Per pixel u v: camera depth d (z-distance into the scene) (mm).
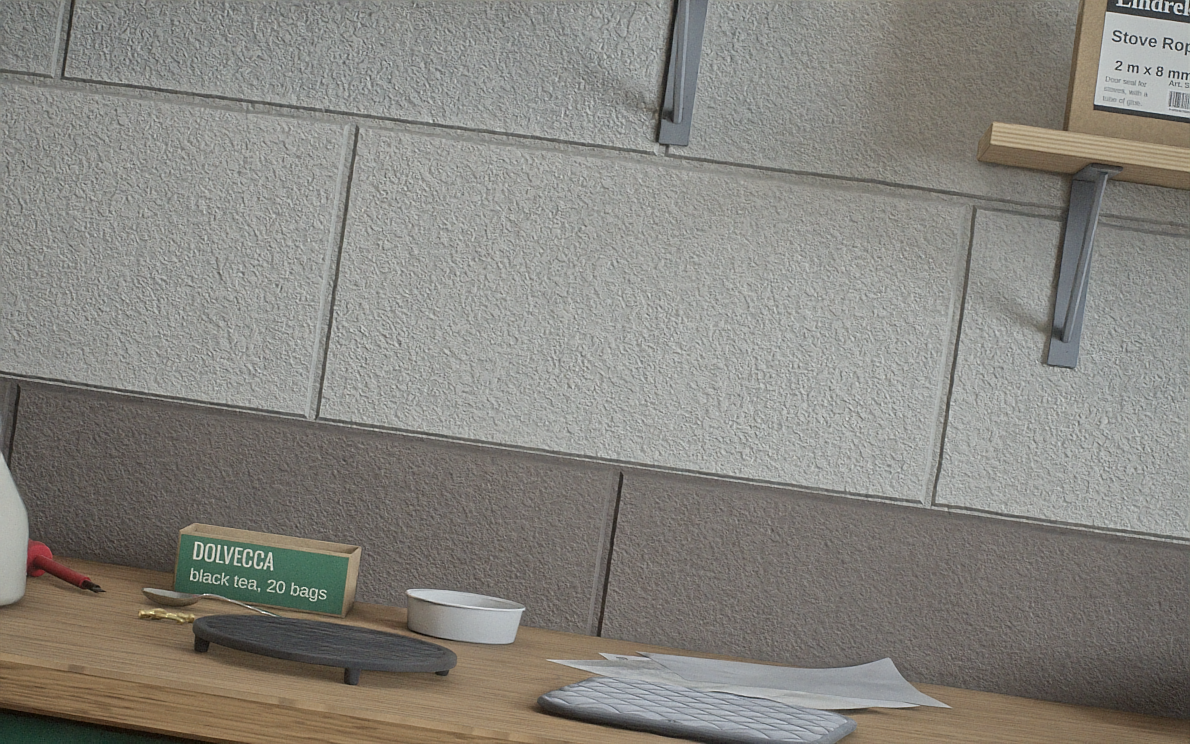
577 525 2420
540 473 2423
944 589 2395
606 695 1987
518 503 2424
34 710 1868
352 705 1864
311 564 2304
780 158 2402
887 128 2394
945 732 2111
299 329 2439
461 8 2423
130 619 2120
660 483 2414
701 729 1907
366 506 2436
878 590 2399
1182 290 2374
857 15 2395
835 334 2400
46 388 2458
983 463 2391
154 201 2448
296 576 2304
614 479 2417
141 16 2447
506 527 2426
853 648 2402
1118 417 2380
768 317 2405
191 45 2444
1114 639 2383
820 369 2401
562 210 2418
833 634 2403
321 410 2438
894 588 2398
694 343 2410
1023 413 2387
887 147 2394
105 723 1864
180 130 2446
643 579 2416
